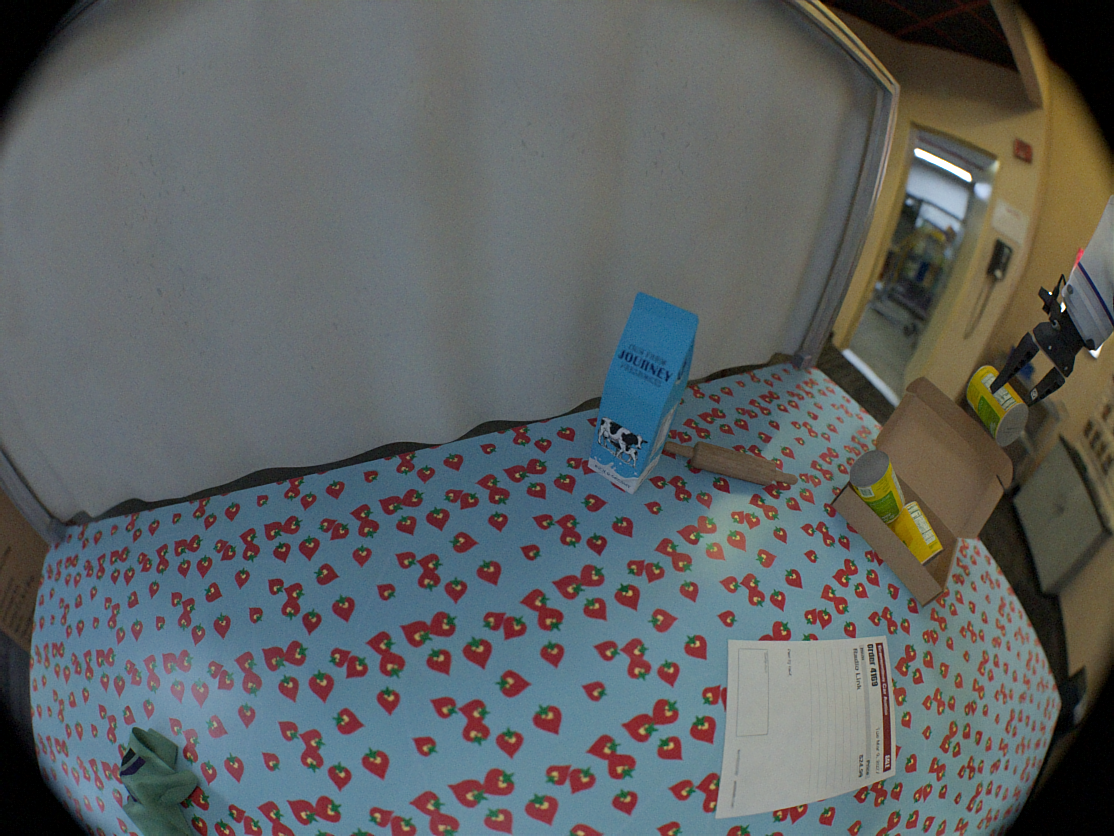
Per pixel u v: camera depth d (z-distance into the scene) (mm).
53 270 147
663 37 307
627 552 456
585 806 228
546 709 309
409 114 286
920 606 349
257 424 447
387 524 461
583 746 279
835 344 2766
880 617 353
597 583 423
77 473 292
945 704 211
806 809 182
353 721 271
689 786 237
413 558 429
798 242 620
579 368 606
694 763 257
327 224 338
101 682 156
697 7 278
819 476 562
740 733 275
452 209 380
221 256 293
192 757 164
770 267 643
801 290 755
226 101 193
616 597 410
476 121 329
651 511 505
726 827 192
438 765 252
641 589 418
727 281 610
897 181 1702
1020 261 880
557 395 613
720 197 494
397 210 349
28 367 166
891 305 4352
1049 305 157
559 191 403
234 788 161
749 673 328
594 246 476
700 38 313
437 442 574
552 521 487
